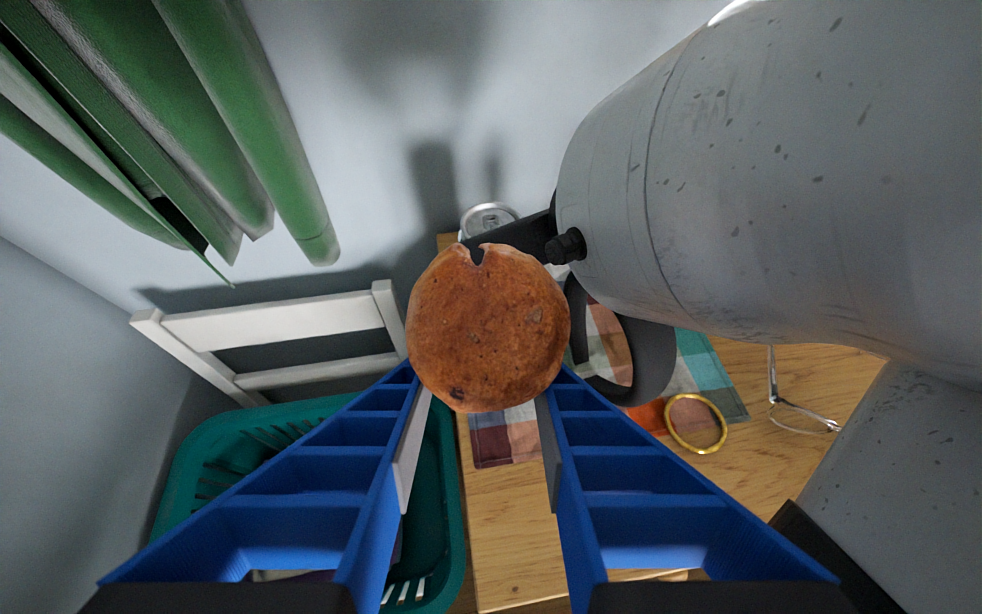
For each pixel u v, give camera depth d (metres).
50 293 0.489
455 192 0.501
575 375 0.088
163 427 0.636
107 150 0.251
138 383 0.600
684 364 0.425
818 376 0.419
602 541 0.056
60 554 0.459
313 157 0.424
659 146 0.076
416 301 0.077
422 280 0.078
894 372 0.095
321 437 0.068
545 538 0.331
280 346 0.769
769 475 0.361
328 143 0.413
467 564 1.084
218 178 0.308
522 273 0.074
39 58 0.204
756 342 0.091
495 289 0.071
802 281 0.061
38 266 0.479
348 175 0.452
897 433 0.082
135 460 0.576
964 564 0.062
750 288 0.072
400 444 0.065
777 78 0.057
